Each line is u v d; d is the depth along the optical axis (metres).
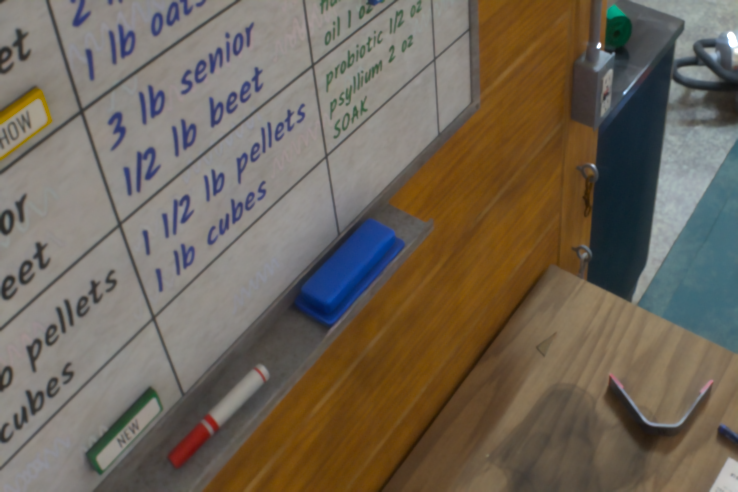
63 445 0.637
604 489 1.225
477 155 1.174
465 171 1.158
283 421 0.948
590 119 1.405
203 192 0.705
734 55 3.212
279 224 0.814
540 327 1.435
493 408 1.319
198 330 0.752
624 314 1.460
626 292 2.500
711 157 3.151
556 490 1.222
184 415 0.774
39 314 0.581
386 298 1.075
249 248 0.784
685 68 3.553
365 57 0.852
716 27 3.792
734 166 3.120
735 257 2.796
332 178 0.869
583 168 1.523
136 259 0.657
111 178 0.608
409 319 1.149
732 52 3.212
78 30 0.540
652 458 1.264
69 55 0.540
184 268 0.711
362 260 0.885
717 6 3.923
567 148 1.462
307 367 0.824
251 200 0.765
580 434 1.290
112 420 0.682
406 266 1.095
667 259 2.782
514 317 1.448
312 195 0.847
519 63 1.197
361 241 0.904
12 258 0.545
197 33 0.642
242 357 0.829
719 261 2.781
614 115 1.864
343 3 0.793
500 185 1.272
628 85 1.910
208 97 0.675
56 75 0.536
